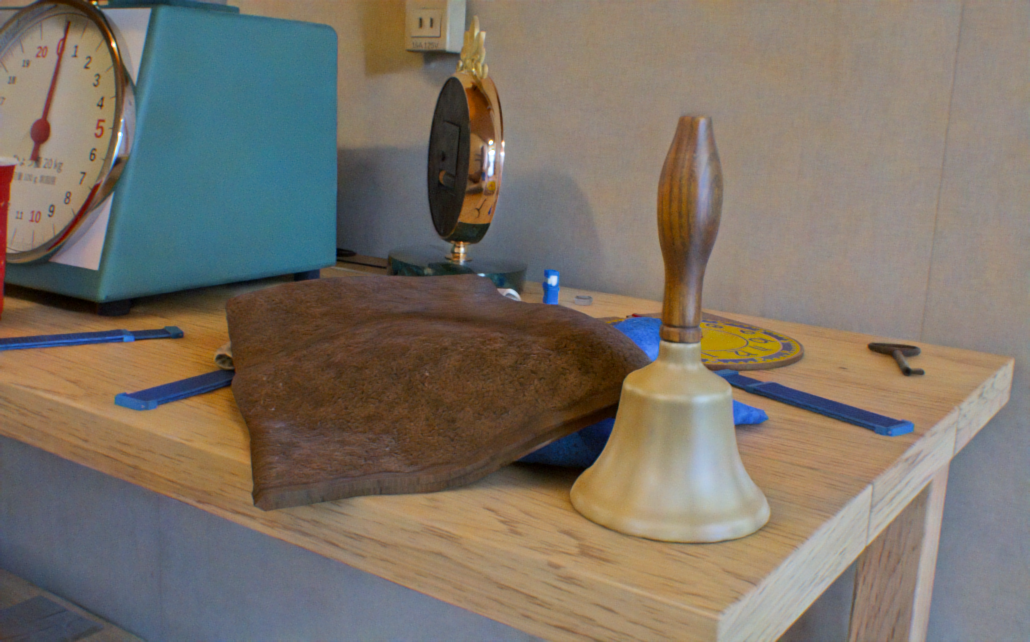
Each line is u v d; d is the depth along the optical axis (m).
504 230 1.003
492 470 0.451
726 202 0.871
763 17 0.831
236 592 1.319
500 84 0.981
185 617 1.388
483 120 0.832
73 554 1.521
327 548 0.453
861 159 0.804
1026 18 0.726
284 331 0.604
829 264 0.830
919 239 0.788
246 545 1.294
